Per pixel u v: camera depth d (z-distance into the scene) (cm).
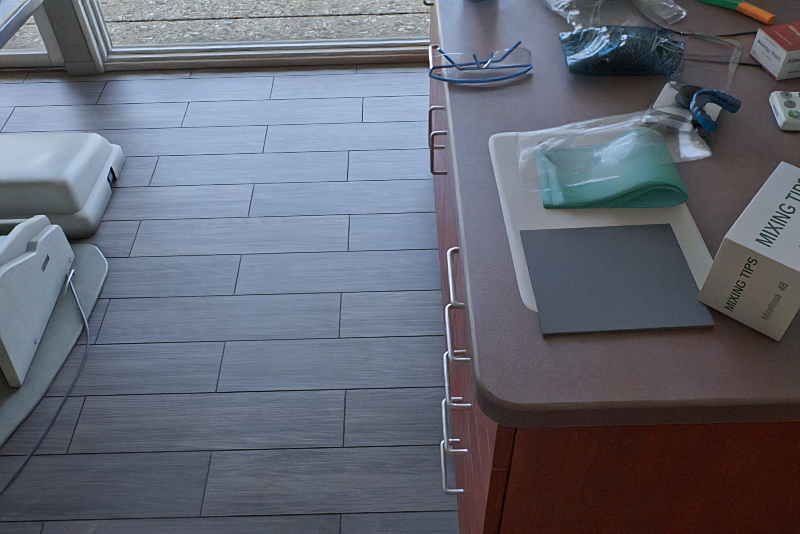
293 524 149.4
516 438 76.1
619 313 74.4
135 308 190.9
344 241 206.6
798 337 72.3
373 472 157.0
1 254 170.5
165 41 286.7
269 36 287.6
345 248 204.6
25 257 176.7
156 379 175.1
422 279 195.8
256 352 180.1
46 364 177.3
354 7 302.7
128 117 251.4
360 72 268.0
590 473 81.6
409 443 161.7
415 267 198.9
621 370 70.0
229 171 229.6
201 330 185.3
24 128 248.2
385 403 169.0
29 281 177.4
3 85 267.3
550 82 104.9
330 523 149.4
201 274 198.9
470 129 97.5
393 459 159.1
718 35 112.3
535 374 69.9
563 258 79.9
